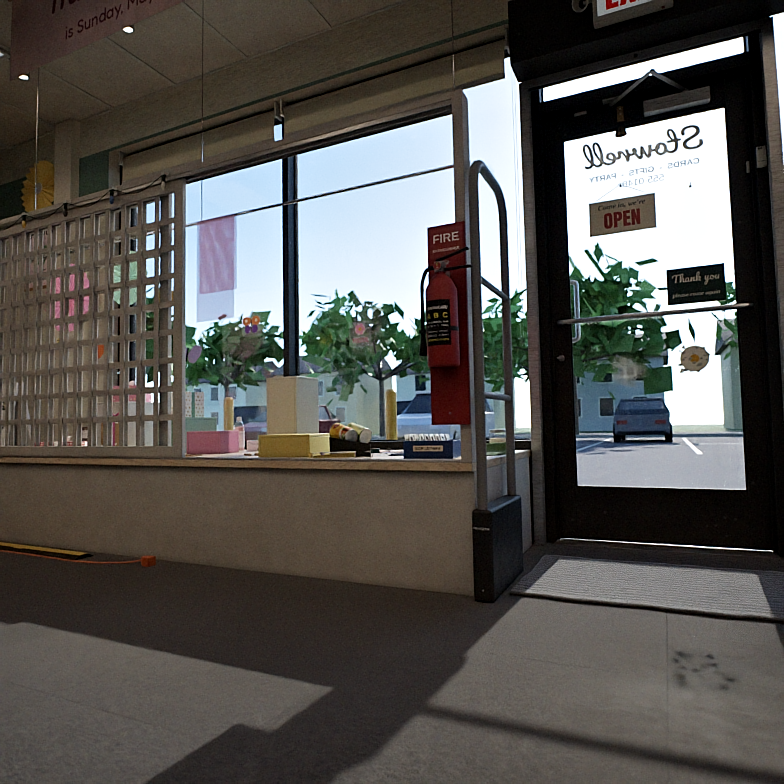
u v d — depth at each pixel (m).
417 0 3.119
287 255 3.541
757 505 2.483
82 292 2.874
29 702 1.227
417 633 1.606
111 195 2.745
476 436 1.908
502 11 2.907
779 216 2.369
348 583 2.134
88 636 1.622
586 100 2.806
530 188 2.826
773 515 2.442
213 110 3.726
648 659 1.394
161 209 2.692
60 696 1.254
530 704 1.184
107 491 2.734
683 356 2.643
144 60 3.609
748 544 2.491
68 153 4.238
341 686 1.285
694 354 2.624
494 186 2.196
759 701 1.170
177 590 2.078
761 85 2.486
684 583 2.018
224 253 2.811
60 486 2.884
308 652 1.484
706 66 2.582
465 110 2.050
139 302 2.686
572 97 2.836
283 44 3.487
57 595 2.034
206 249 2.863
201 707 1.197
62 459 2.856
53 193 4.356
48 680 1.336
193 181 2.649
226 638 1.593
